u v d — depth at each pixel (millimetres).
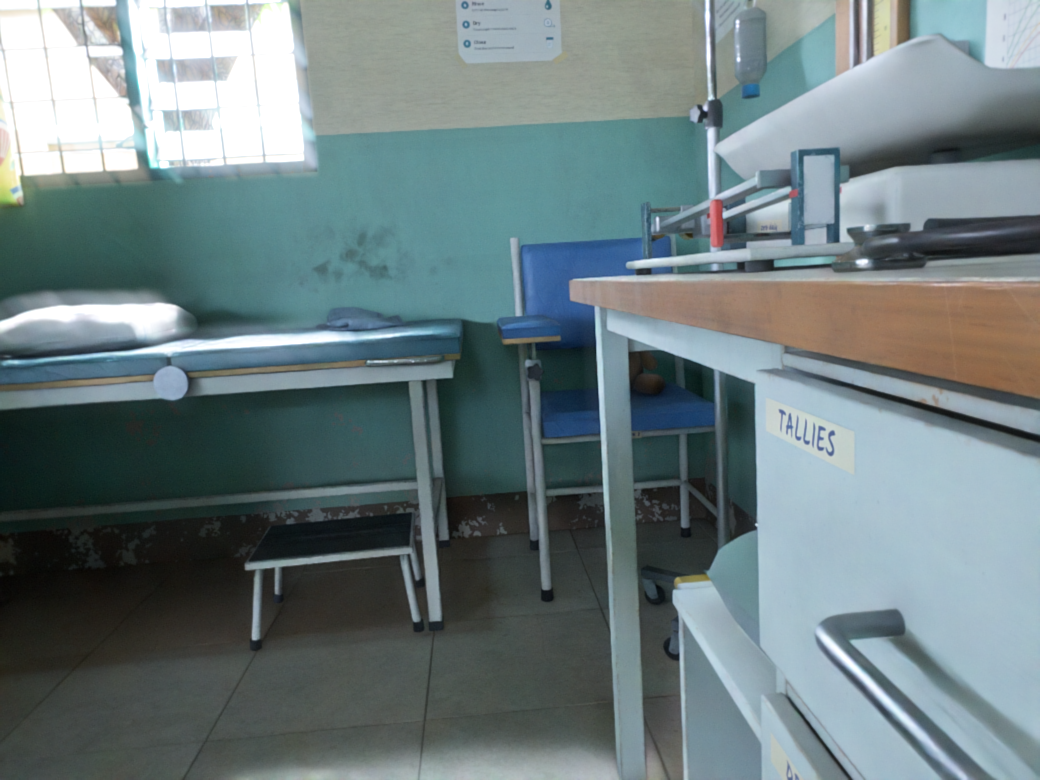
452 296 2297
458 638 1734
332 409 2322
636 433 1856
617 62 2231
